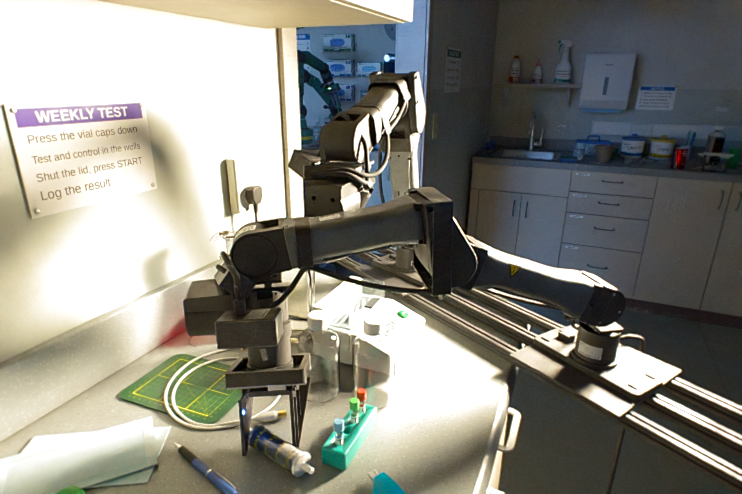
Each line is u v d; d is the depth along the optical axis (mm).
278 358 606
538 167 2867
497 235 3113
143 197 795
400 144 912
